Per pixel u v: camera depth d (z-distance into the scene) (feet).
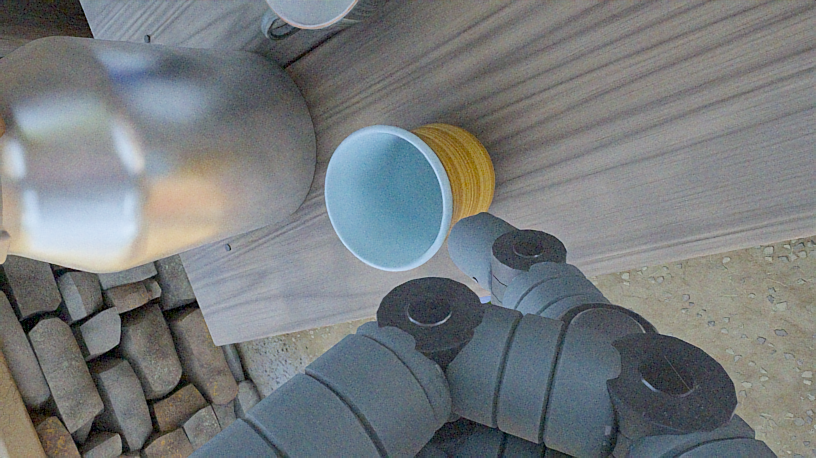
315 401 0.322
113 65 0.859
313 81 1.198
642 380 0.319
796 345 3.051
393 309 0.397
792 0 0.701
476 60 0.968
